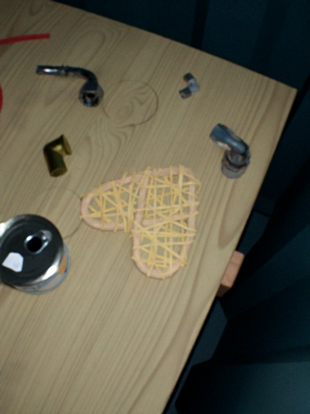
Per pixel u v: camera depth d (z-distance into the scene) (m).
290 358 0.369
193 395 0.778
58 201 0.499
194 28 0.876
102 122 0.537
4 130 0.530
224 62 0.575
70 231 0.487
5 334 0.445
